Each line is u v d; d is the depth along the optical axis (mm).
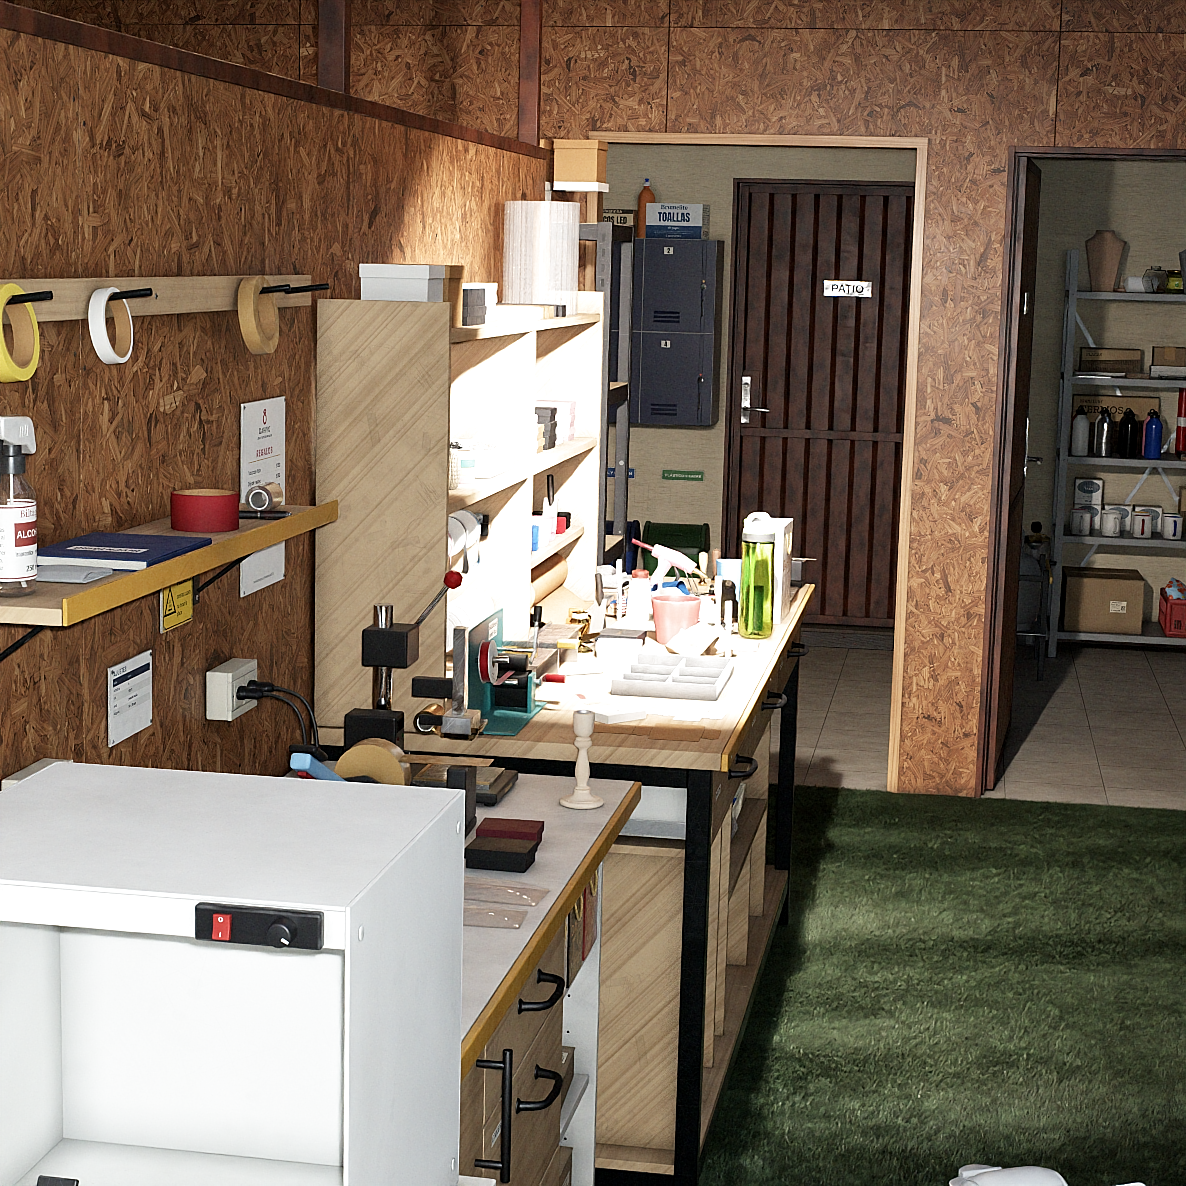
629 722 3869
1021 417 7629
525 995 2935
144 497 2954
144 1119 2220
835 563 10415
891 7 6815
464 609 4235
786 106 6915
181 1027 2197
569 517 5135
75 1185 1733
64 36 2610
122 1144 2228
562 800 3471
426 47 7086
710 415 9985
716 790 3771
